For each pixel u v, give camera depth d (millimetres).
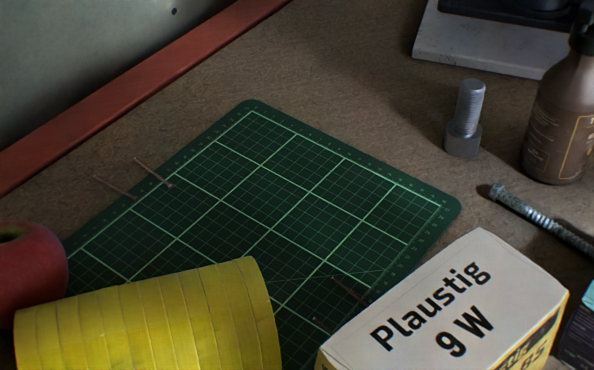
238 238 581
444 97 708
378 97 708
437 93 712
